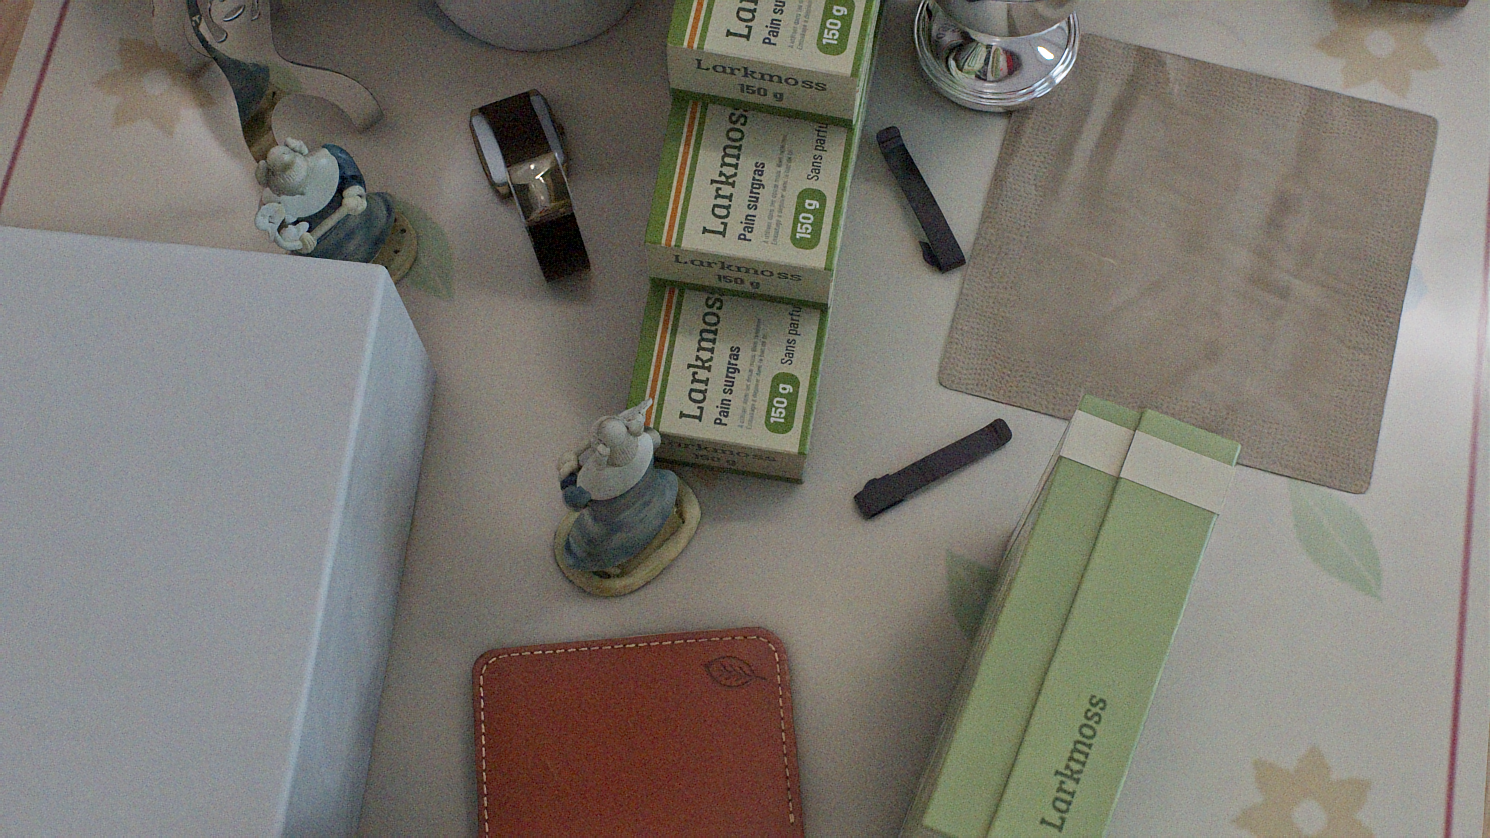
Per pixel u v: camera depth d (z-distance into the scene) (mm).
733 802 616
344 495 559
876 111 704
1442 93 702
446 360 676
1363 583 645
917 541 652
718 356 637
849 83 593
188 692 540
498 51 714
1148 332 674
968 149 698
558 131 697
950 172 696
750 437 628
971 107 699
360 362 570
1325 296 677
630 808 615
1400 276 679
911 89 707
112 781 532
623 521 613
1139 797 624
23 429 565
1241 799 623
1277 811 622
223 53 623
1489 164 693
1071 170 694
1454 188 690
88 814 529
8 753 535
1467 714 631
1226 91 703
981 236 687
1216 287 679
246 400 567
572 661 631
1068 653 494
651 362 636
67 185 700
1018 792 483
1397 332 673
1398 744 628
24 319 576
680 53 597
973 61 696
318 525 554
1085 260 683
